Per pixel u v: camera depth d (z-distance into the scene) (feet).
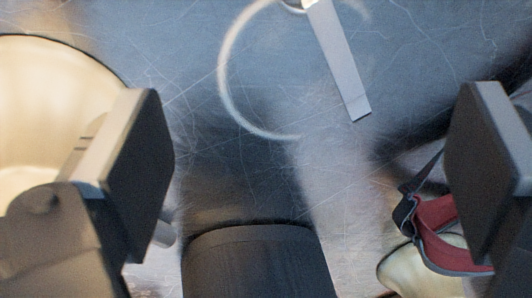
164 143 0.347
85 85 0.584
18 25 0.537
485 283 1.531
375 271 1.282
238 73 0.654
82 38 0.566
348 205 0.985
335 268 1.217
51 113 0.556
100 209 0.254
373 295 1.421
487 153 0.270
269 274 0.896
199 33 0.592
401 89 0.742
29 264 0.204
